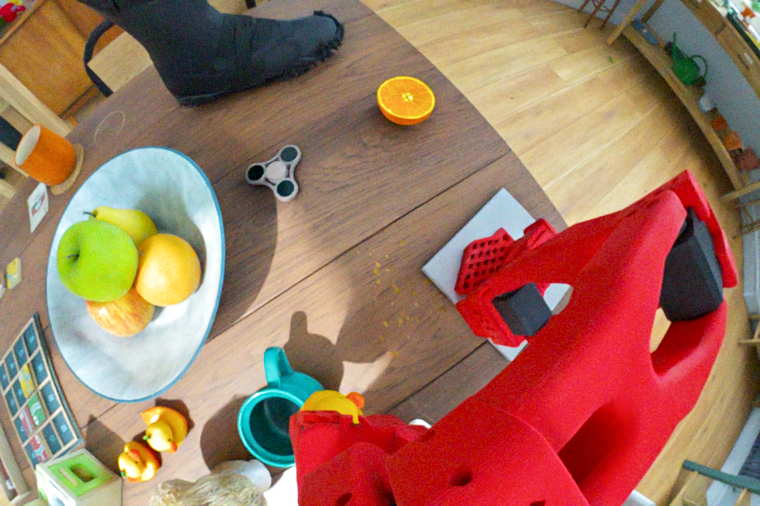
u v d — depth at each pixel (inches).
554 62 54.01
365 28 15.78
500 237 11.98
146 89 14.36
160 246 9.31
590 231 4.89
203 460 10.39
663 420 1.98
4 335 10.22
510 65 52.39
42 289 11.28
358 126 14.08
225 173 13.26
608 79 54.83
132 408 10.57
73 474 7.46
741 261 47.31
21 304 10.88
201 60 11.11
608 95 53.38
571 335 2.34
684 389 2.09
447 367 11.93
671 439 37.37
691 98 46.17
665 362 2.48
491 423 1.97
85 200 9.75
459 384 11.80
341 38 13.66
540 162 47.44
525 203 13.67
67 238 6.59
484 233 12.70
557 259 5.49
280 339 11.84
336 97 14.42
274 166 12.83
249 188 13.15
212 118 13.92
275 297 12.28
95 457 9.60
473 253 11.77
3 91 8.45
